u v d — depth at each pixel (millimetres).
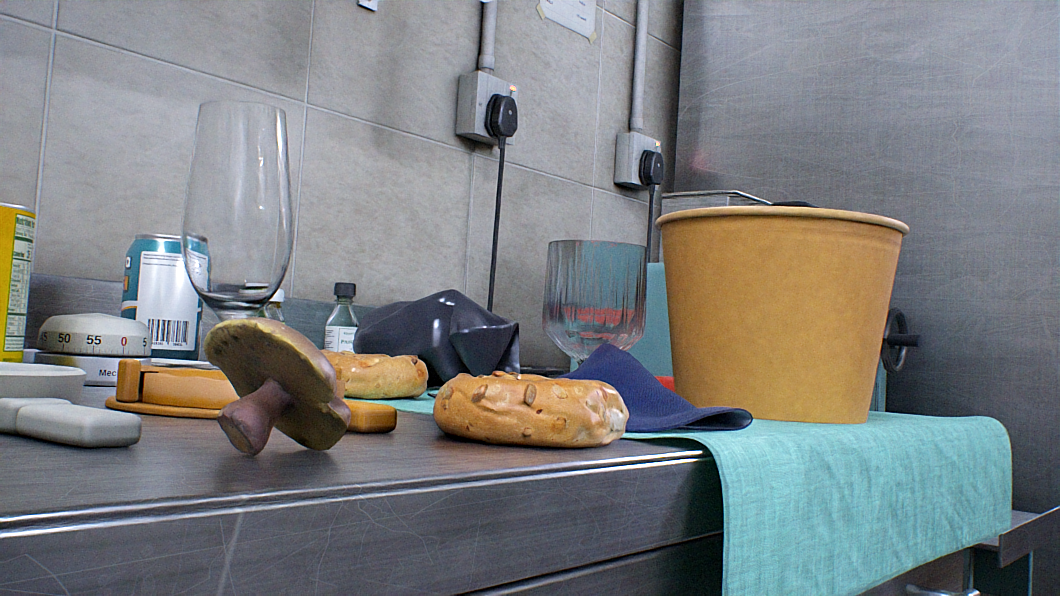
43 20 923
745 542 453
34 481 248
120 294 950
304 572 268
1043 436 1379
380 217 1260
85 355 614
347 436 407
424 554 305
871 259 674
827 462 537
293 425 345
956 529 722
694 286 699
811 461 521
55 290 901
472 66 1395
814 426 629
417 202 1312
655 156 1668
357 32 1226
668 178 1824
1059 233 1388
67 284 910
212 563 246
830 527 532
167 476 270
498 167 1442
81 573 219
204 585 244
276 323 321
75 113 948
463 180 1383
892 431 644
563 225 1569
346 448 363
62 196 939
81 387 385
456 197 1372
